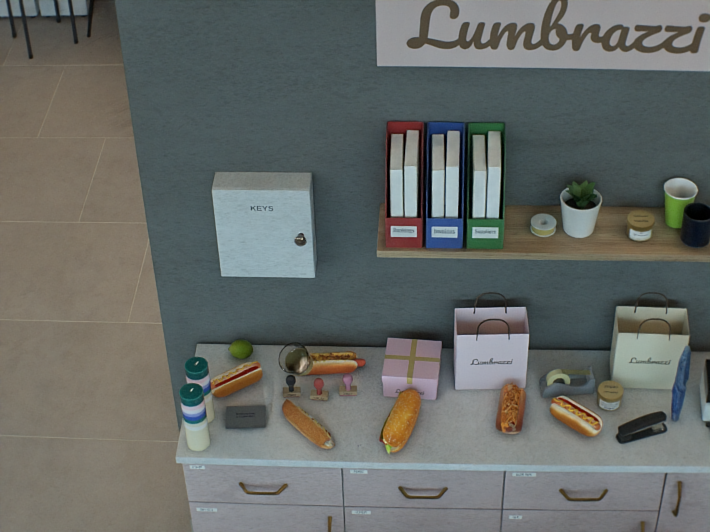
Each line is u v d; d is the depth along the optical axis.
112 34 7.329
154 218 3.963
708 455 3.850
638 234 3.720
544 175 3.800
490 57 3.561
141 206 6.220
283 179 3.813
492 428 3.953
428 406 4.024
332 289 4.096
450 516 4.016
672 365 3.986
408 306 4.122
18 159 6.514
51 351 5.536
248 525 4.088
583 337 4.165
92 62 7.128
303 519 4.057
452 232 3.701
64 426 5.229
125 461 5.093
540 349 4.204
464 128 3.718
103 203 6.244
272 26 3.551
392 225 3.697
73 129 6.683
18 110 6.822
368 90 3.658
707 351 4.176
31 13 7.453
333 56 3.598
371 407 4.027
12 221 6.166
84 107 6.821
